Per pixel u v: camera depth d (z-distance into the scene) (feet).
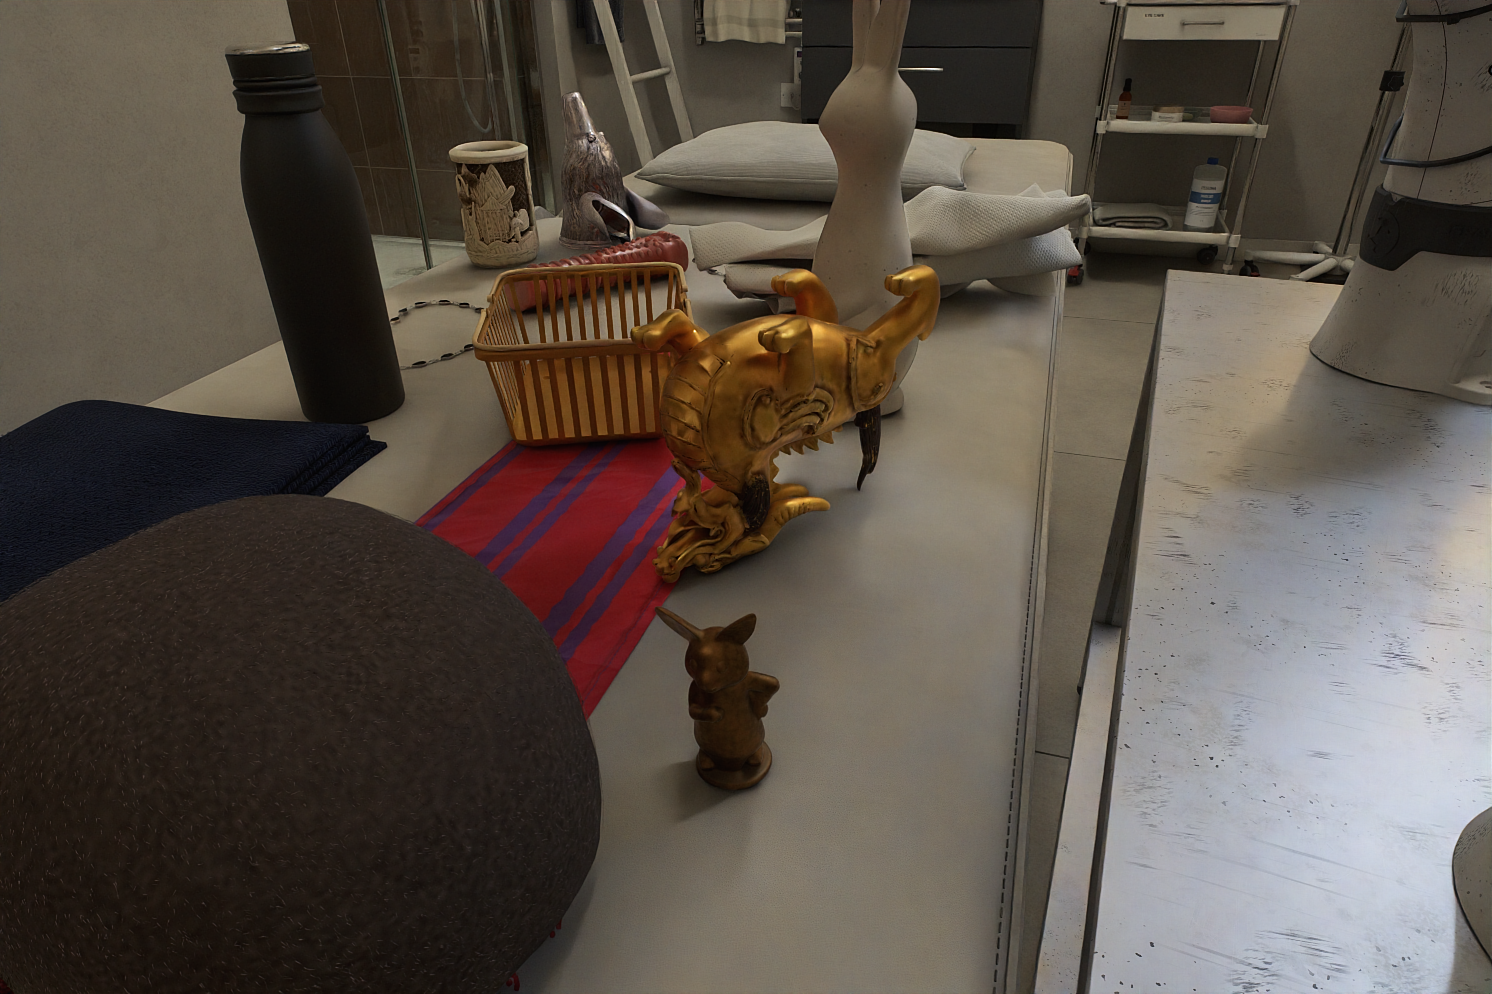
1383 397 2.386
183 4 5.689
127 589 0.902
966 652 1.458
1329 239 9.961
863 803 1.187
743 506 1.583
